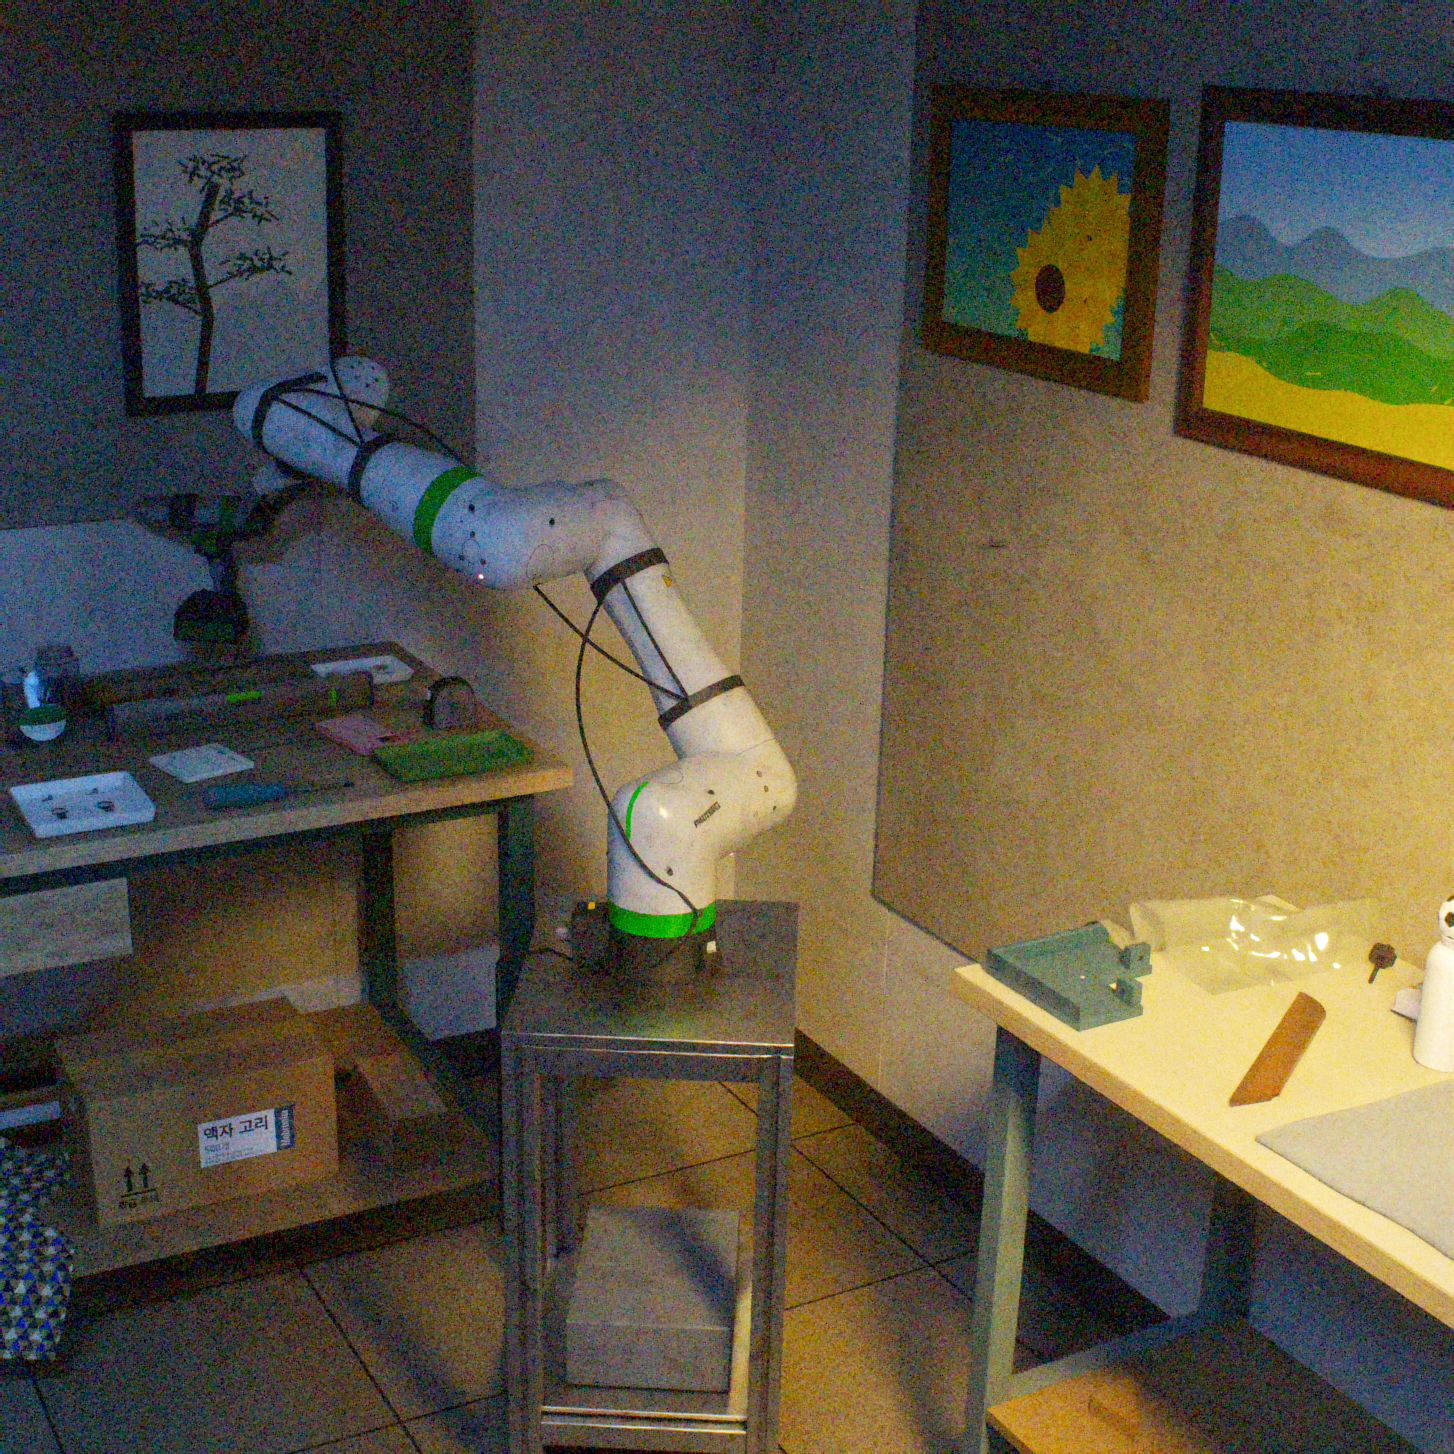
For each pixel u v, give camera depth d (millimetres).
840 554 3462
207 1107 2882
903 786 3369
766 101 3468
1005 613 3062
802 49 3349
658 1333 2640
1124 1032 2248
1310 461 2452
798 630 3616
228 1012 3075
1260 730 2618
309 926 3538
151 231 3049
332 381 2822
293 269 3174
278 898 3494
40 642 3167
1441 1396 2491
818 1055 3749
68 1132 2955
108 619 3211
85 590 3179
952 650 3195
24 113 2916
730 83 3467
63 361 3050
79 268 3022
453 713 3017
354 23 3115
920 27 3040
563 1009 2498
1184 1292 2916
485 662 3559
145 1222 2878
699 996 2542
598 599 2729
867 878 3527
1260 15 2436
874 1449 2791
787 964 2637
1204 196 2541
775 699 3720
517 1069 2458
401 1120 3009
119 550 3188
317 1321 3038
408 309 3295
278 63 3077
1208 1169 2836
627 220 3449
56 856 2545
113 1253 2799
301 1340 2990
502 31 3245
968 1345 3027
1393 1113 2064
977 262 2987
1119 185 2692
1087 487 2855
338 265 3197
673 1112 3682
